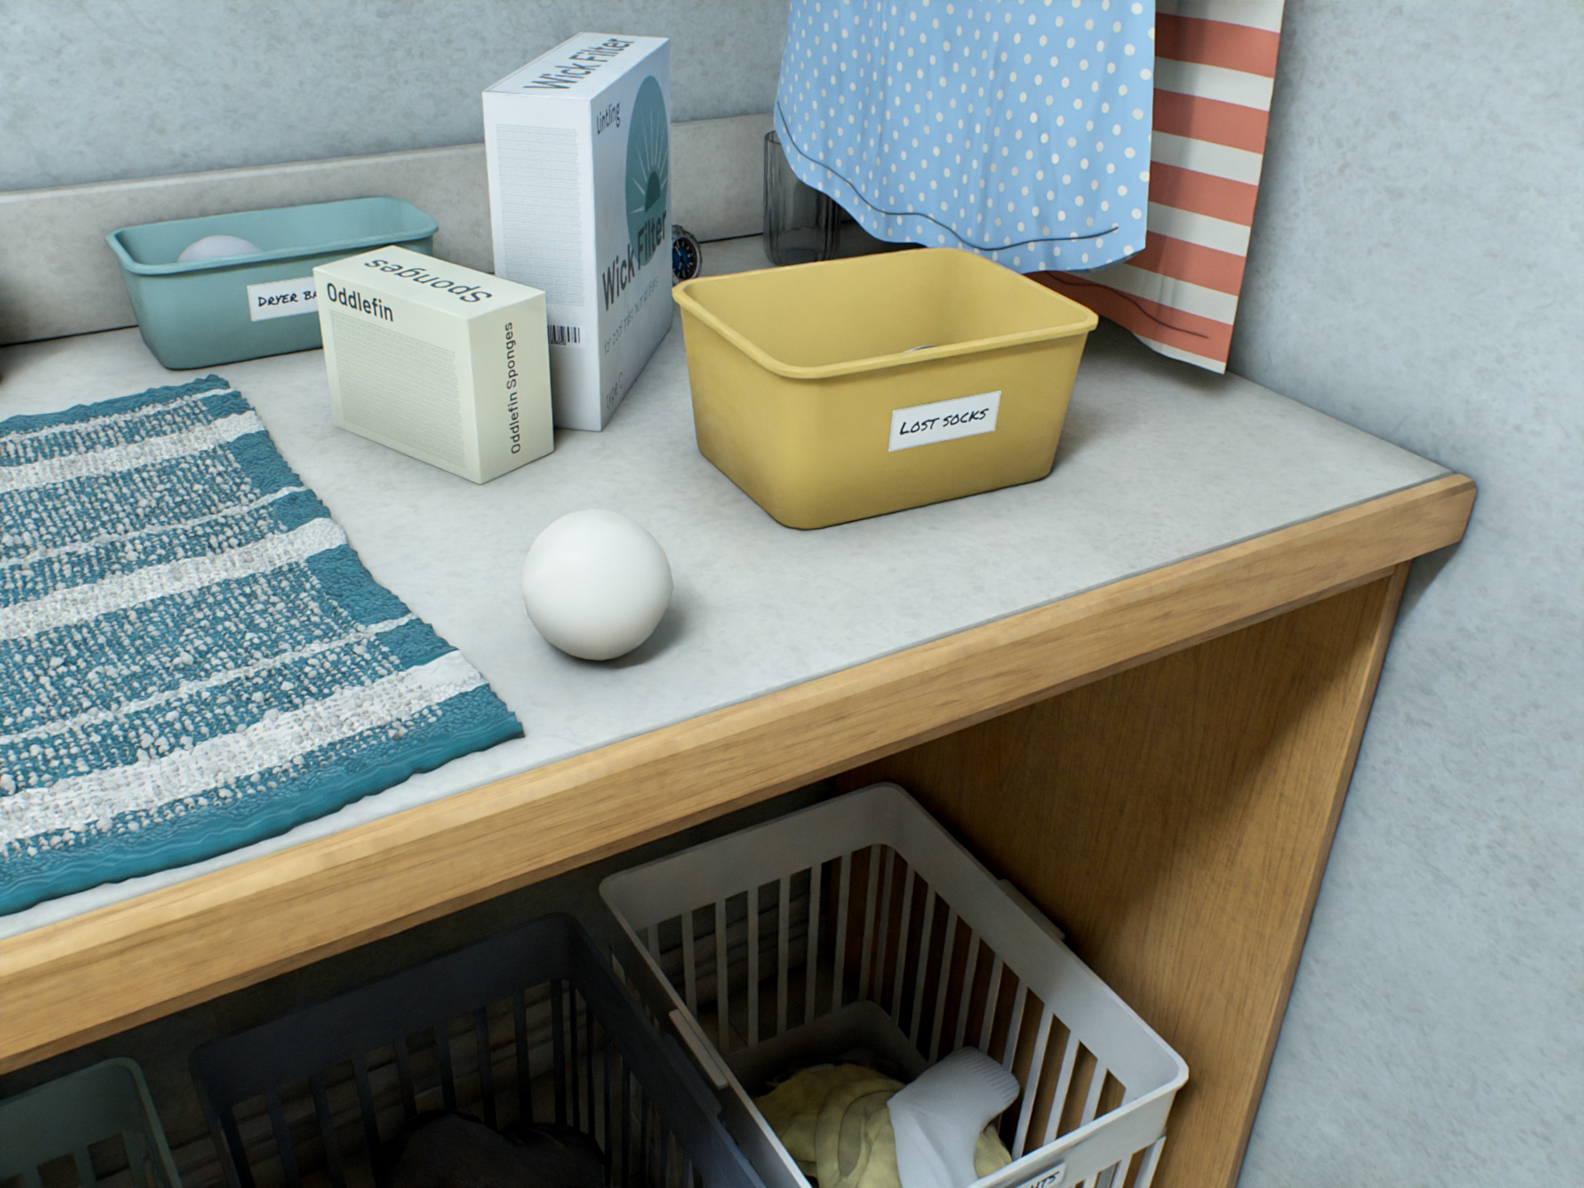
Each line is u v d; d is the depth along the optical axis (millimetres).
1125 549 797
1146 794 1201
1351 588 918
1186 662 1122
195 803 579
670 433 911
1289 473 889
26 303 993
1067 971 1308
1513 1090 983
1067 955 1303
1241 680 1077
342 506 811
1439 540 890
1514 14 803
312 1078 1253
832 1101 1289
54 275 994
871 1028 1651
